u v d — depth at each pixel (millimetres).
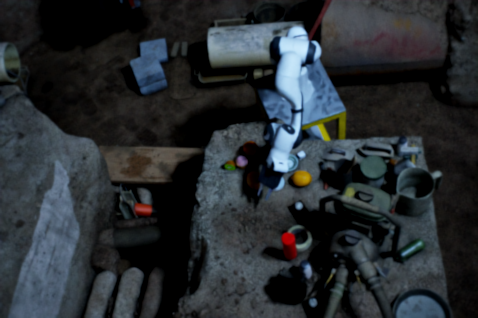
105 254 3626
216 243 3050
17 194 3304
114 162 3998
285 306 2896
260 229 3107
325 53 4232
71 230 3513
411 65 4281
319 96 3668
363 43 4184
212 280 2977
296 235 3069
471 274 3857
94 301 3505
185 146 4563
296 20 4936
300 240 3054
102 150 4055
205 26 5137
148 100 4815
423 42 4155
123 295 3504
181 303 2954
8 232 3188
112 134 4690
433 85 4594
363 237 2764
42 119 3570
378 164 3090
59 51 5174
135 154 4012
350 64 4281
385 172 3063
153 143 4609
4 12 4899
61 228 3423
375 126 4472
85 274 3579
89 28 5266
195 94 4798
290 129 2934
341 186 3126
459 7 3930
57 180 3396
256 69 4652
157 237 3703
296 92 3002
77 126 4764
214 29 4543
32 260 3185
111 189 3786
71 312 3445
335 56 4241
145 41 5124
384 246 2942
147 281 3553
